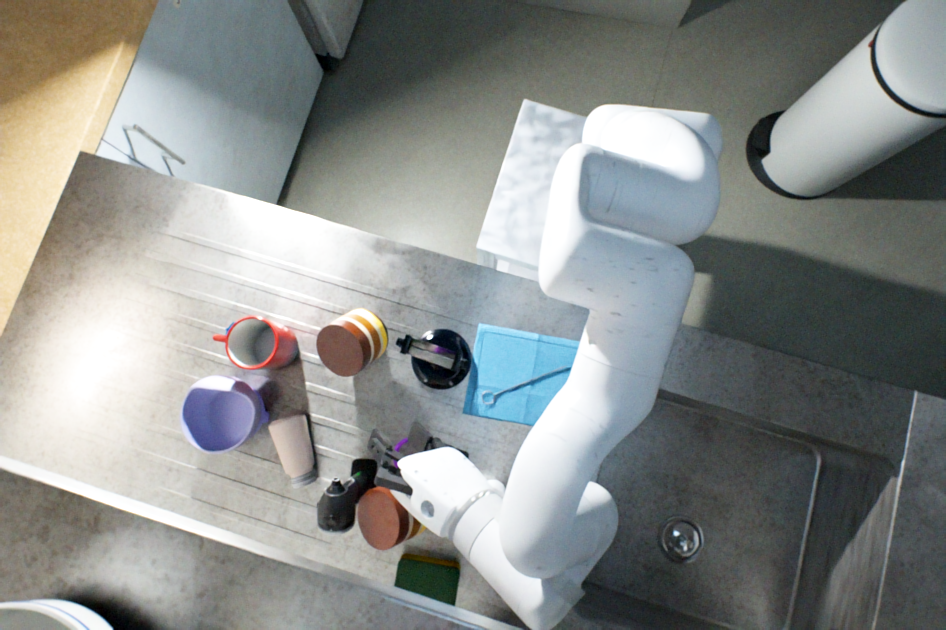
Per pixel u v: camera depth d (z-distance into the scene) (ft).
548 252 1.656
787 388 2.823
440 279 2.954
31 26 3.247
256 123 4.972
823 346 5.760
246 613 1.301
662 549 3.321
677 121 1.952
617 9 6.225
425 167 6.169
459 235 6.039
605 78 6.281
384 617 1.293
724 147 6.120
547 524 1.542
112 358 2.928
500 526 1.663
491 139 6.201
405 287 2.952
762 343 5.780
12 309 2.987
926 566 2.677
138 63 3.448
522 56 6.347
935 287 5.826
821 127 5.007
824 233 5.944
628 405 1.616
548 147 3.696
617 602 3.102
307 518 2.782
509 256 3.587
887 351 5.736
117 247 3.026
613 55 6.322
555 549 1.537
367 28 6.450
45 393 2.911
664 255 1.592
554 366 2.860
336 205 6.126
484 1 6.467
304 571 1.313
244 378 2.898
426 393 2.859
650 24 6.358
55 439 2.873
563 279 1.602
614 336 1.617
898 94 4.188
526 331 2.900
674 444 3.427
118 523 1.340
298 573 1.312
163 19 3.547
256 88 4.813
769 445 3.413
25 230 3.054
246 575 1.314
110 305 2.976
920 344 5.739
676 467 3.406
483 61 6.350
